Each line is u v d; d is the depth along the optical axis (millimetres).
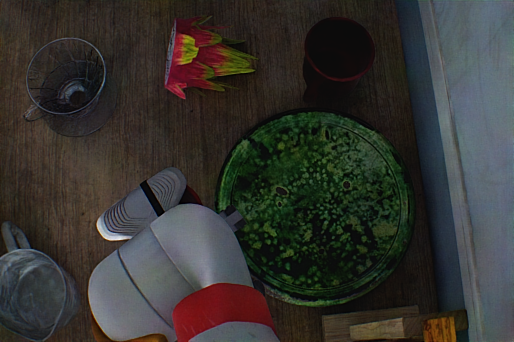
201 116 846
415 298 800
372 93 888
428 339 520
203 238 379
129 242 397
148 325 371
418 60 859
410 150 867
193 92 835
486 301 657
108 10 880
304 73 863
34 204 777
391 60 908
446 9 745
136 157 816
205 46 800
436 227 813
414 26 868
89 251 768
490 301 647
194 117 844
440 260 800
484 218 661
